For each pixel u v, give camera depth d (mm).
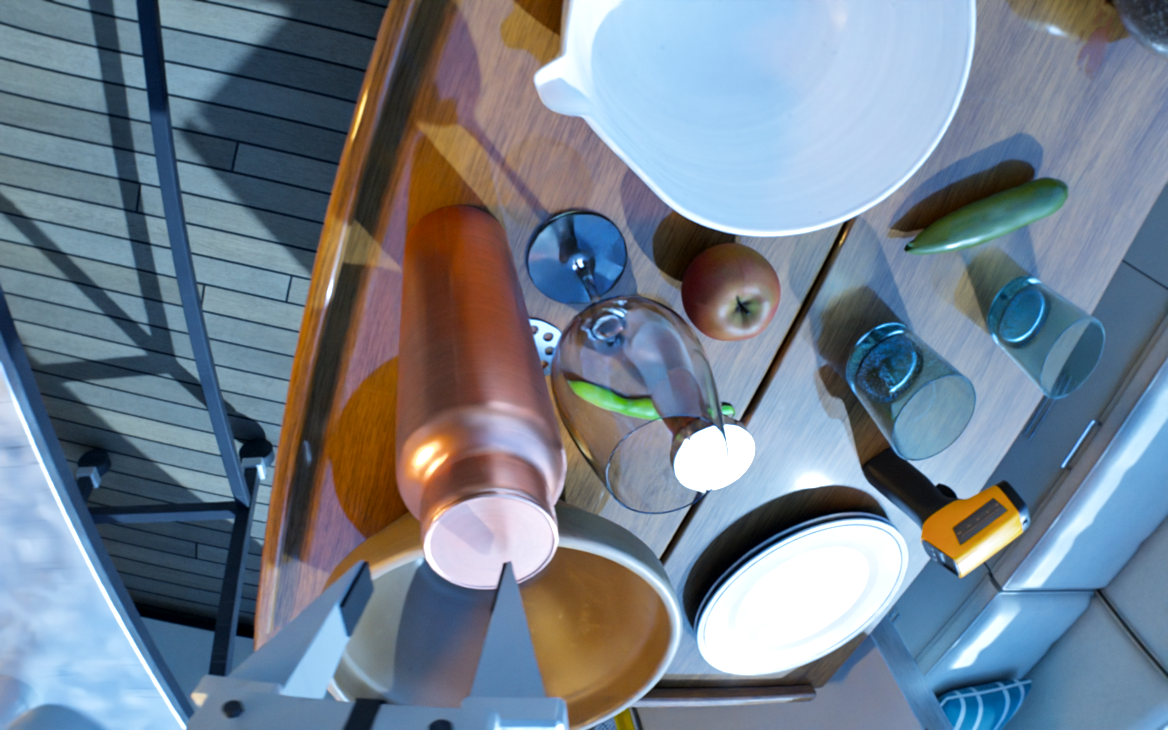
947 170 539
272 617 631
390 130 451
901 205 548
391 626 614
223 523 1468
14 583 570
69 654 633
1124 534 1458
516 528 277
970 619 1517
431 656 637
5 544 546
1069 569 1459
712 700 834
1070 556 1426
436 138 460
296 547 614
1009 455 1550
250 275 1204
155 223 1113
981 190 555
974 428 708
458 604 663
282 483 552
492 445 291
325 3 1000
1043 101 520
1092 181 574
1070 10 480
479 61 439
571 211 504
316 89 1069
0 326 465
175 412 1307
